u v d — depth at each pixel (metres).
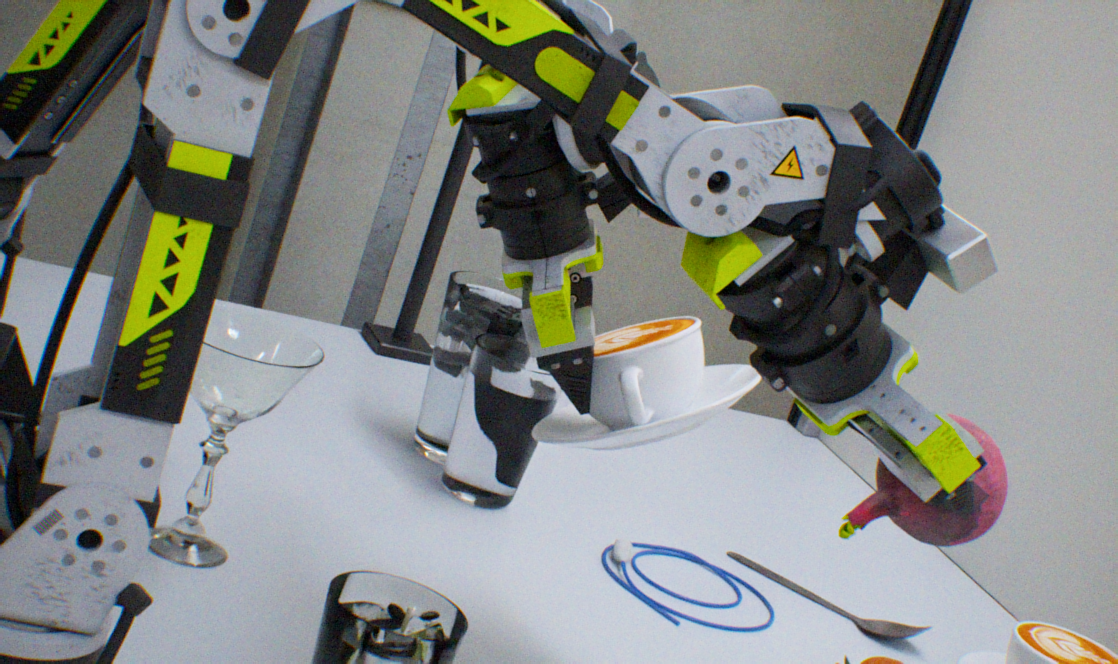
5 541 1.041
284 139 2.758
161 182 0.998
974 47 2.172
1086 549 1.868
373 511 1.671
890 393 1.138
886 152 1.100
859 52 3.088
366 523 1.643
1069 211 1.982
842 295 1.126
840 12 3.055
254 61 0.991
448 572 1.604
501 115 1.355
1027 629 1.711
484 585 1.603
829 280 1.092
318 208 2.893
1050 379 1.958
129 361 1.025
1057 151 2.016
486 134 1.351
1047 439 1.945
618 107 1.044
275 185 2.775
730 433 2.199
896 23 3.092
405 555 1.608
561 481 1.884
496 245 3.000
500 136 1.348
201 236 1.013
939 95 2.212
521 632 1.542
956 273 1.121
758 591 1.773
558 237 1.386
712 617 1.693
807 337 1.125
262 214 2.782
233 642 1.377
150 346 1.025
